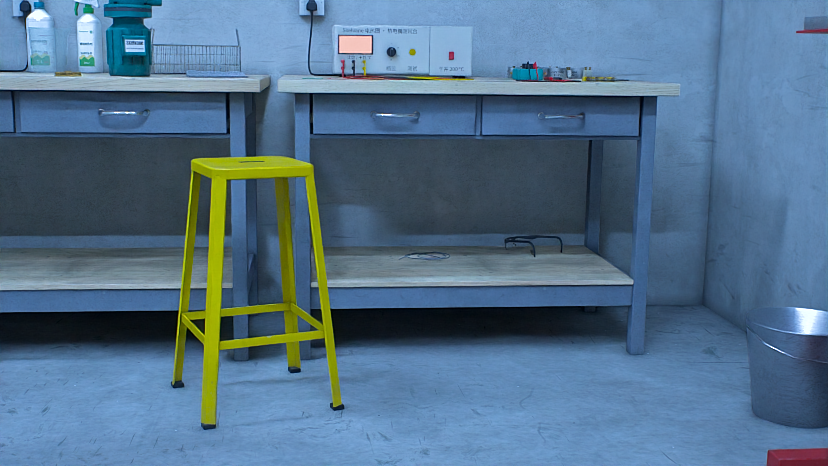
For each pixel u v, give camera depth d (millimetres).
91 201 3586
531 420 2605
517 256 3504
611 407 2711
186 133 2960
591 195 3661
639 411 2683
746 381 2947
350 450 2390
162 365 3026
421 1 3576
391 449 2400
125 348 3196
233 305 3047
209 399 2508
